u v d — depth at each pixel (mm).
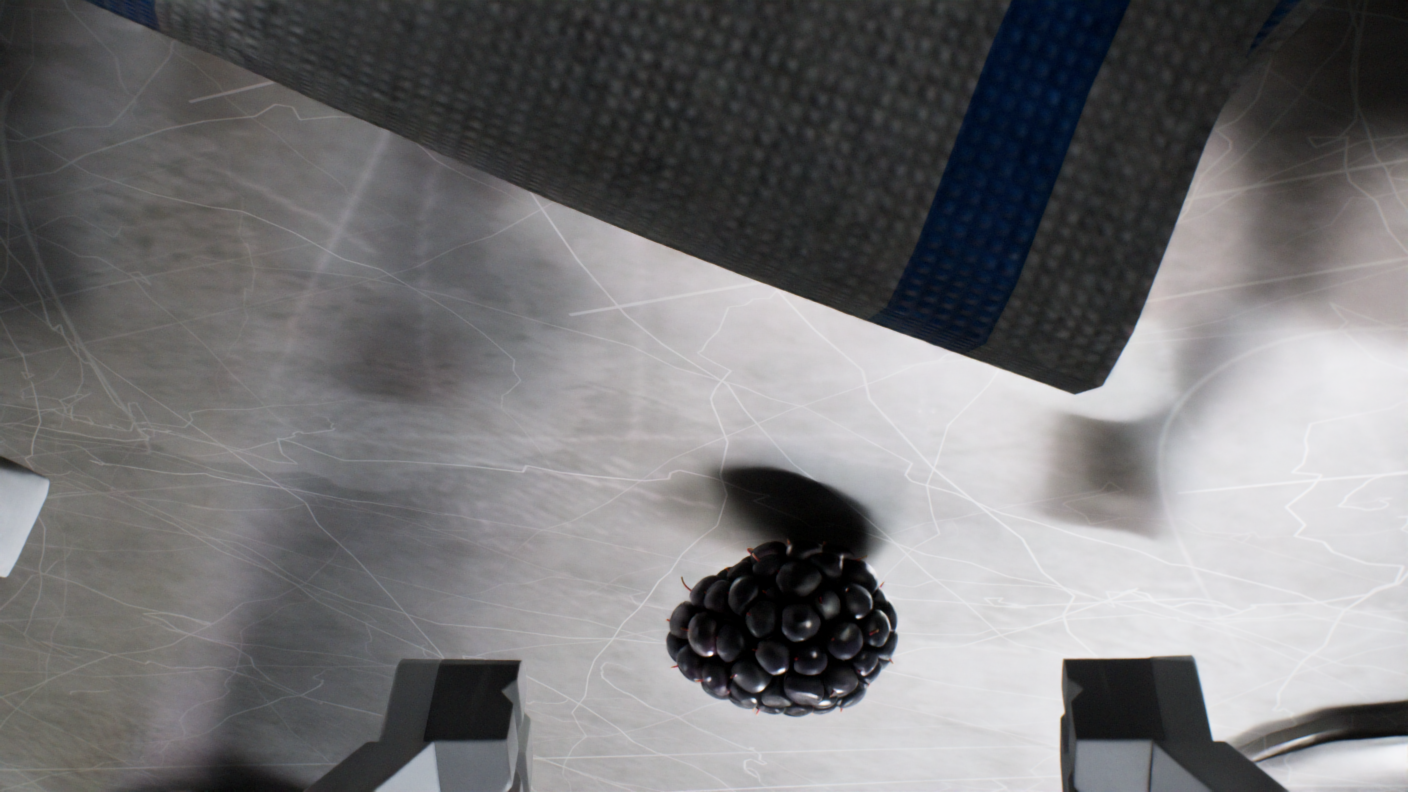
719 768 382
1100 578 296
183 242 267
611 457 294
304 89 192
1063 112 182
